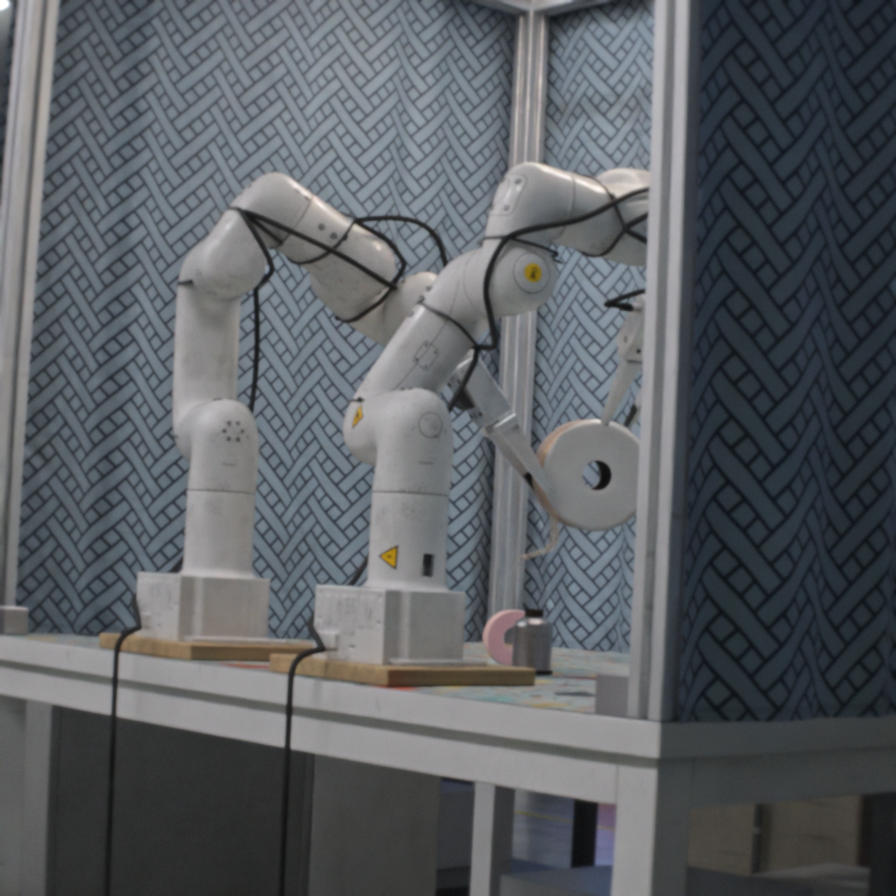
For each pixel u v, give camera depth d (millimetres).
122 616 2702
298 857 3592
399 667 1932
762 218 1679
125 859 3362
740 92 1675
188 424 2334
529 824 6984
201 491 2285
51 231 2638
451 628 2009
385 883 3718
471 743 1806
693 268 1659
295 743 2009
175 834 3427
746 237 1672
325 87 2950
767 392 1676
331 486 2953
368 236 2357
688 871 2501
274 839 3559
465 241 3124
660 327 1656
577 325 3080
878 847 2789
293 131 2897
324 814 3631
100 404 2701
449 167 3108
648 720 1630
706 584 1649
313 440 2931
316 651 1970
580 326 3074
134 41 2727
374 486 2041
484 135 3145
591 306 3064
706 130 1639
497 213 2093
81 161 2670
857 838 3600
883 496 1775
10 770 2515
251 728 2070
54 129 2641
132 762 3375
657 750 1617
